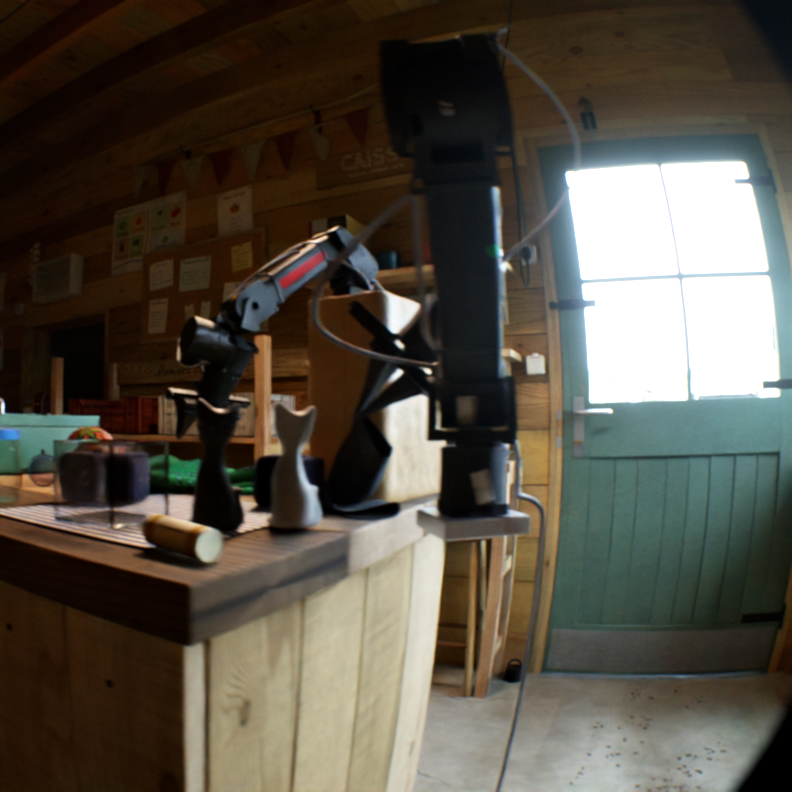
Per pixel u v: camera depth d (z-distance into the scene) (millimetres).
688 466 1612
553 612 1885
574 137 424
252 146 2833
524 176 2031
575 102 1865
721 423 1518
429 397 510
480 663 1797
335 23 2465
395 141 357
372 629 620
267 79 2768
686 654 1496
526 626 1952
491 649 1779
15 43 2572
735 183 1438
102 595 395
